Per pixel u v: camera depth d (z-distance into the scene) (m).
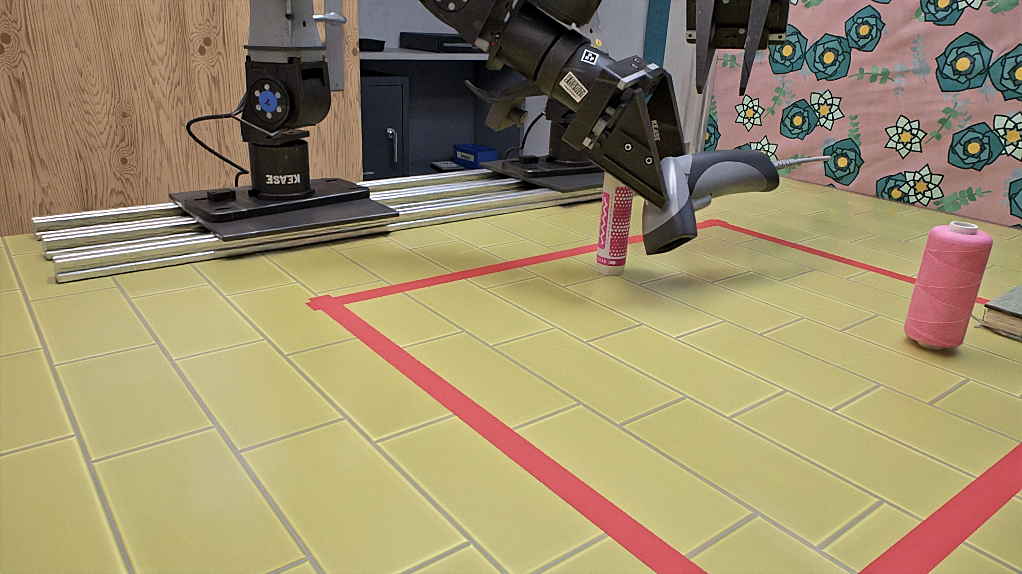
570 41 0.616
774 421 0.450
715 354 0.538
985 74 0.932
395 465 0.388
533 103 3.151
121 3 1.314
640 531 0.347
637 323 0.586
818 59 1.102
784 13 0.710
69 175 1.347
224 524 0.338
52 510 0.341
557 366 0.507
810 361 0.534
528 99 3.173
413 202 0.883
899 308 0.646
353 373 0.483
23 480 0.361
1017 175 0.925
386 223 0.789
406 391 0.463
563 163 1.000
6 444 0.389
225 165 1.522
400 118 2.829
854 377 0.513
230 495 0.358
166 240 0.663
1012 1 0.895
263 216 0.731
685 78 1.255
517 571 0.318
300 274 0.654
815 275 0.722
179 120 1.437
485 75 3.317
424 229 0.807
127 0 1.319
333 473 0.379
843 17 1.061
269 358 0.497
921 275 0.553
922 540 0.351
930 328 0.551
